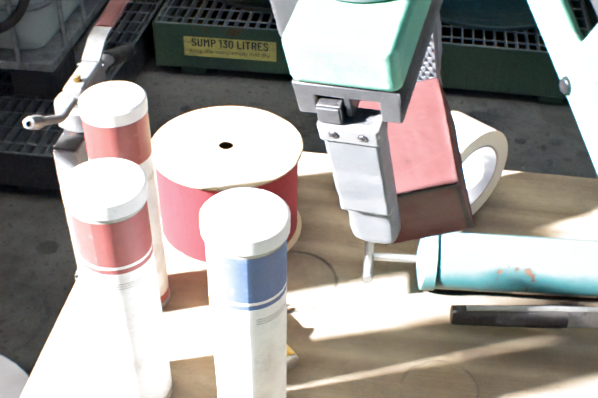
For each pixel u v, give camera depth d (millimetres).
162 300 820
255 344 618
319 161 1013
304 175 992
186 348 785
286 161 834
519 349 786
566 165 2542
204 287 848
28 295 2101
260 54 2841
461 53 2732
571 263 801
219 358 644
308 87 372
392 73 348
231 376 646
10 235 2277
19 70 2493
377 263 877
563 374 762
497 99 2827
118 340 667
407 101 374
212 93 2840
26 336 1994
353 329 806
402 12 348
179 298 836
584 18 2881
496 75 2764
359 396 743
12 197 2404
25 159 2327
